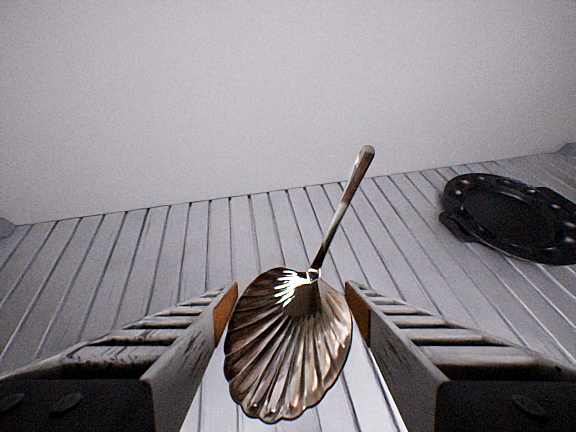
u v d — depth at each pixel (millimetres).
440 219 552
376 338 82
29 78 353
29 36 318
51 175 481
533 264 491
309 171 620
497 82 525
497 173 704
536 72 526
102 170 495
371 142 586
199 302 97
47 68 348
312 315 125
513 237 533
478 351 59
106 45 341
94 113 407
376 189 654
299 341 115
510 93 557
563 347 386
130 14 321
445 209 601
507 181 645
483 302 436
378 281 464
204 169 546
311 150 567
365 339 91
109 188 534
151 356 59
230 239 541
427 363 54
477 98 548
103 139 445
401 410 64
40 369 56
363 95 483
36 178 479
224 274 475
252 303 119
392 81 472
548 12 432
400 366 64
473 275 473
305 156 577
